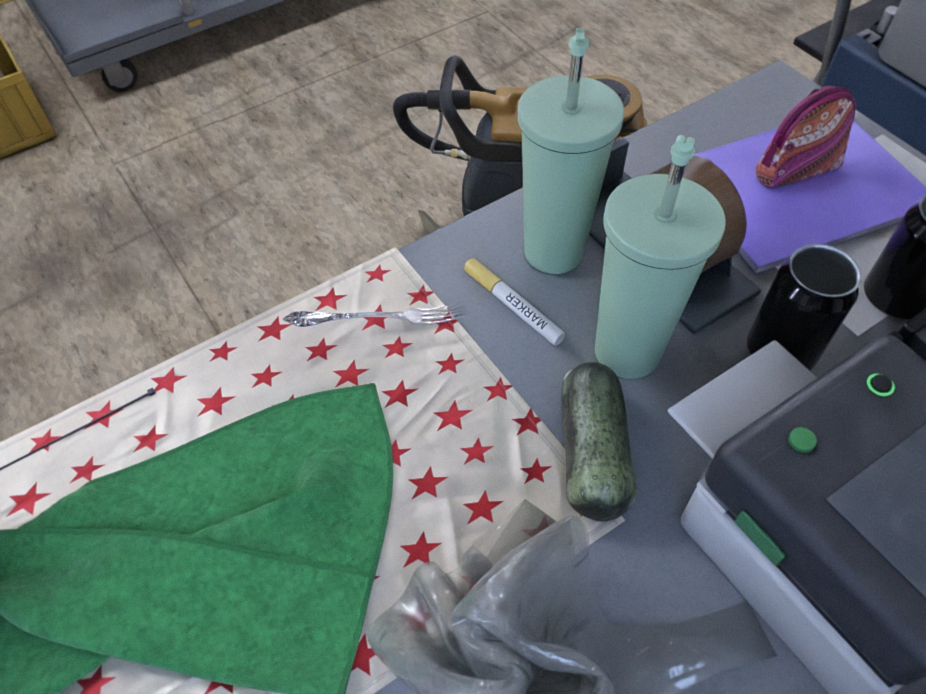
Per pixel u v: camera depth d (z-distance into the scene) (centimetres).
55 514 65.4
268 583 62.5
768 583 56.5
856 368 57.1
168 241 200.3
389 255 82.7
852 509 50.8
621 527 65.2
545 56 241.5
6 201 209.7
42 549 64.4
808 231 82.2
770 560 54.2
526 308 76.5
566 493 64.5
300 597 61.8
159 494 67.3
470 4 258.2
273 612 61.2
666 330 67.1
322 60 242.4
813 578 51.3
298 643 59.8
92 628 59.2
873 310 77.5
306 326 74.0
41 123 217.9
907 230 70.1
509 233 84.3
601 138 65.3
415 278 80.9
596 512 62.4
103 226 203.8
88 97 234.2
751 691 57.8
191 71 240.5
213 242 199.9
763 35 245.6
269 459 69.1
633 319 65.3
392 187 210.0
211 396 73.2
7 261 197.5
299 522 64.9
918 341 72.5
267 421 71.3
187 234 201.6
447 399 72.5
